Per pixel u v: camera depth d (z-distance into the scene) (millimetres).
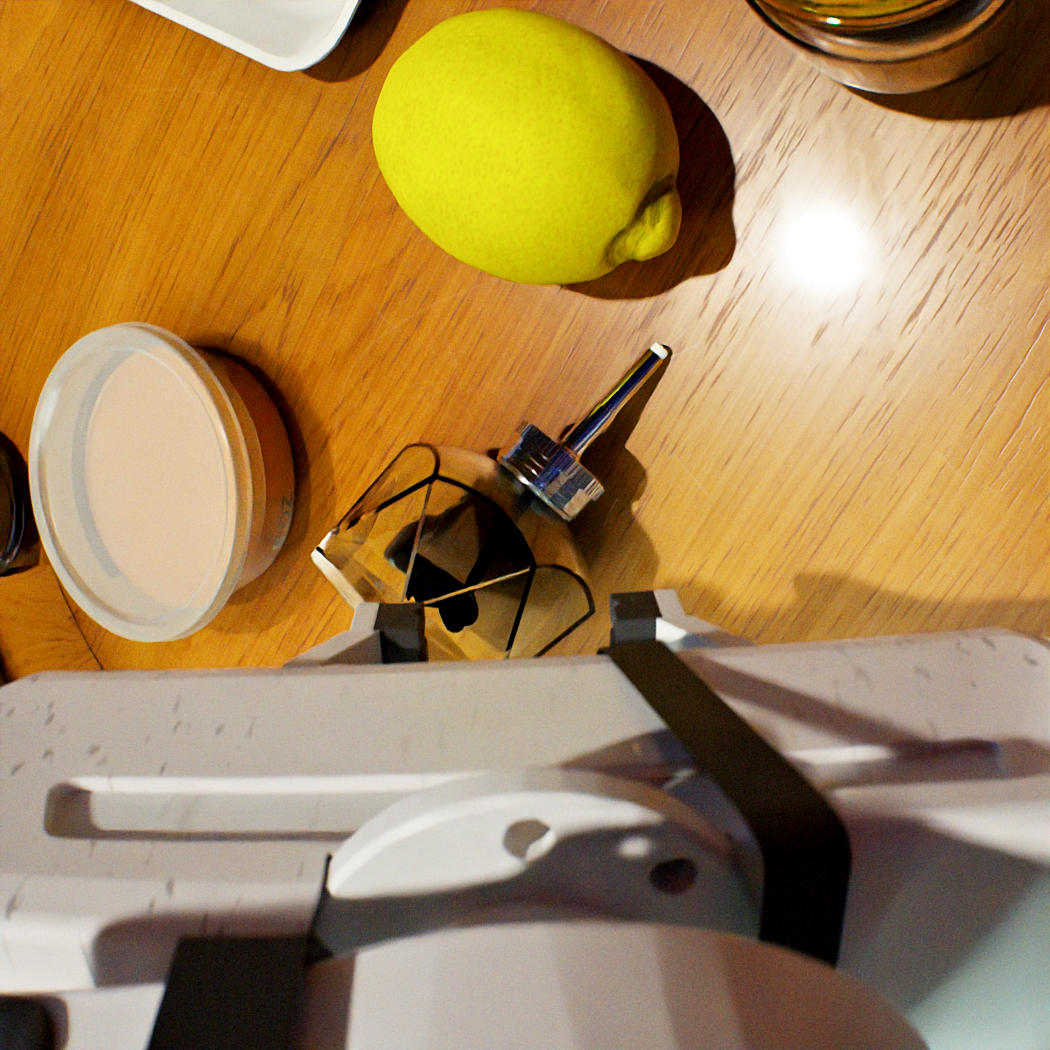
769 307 306
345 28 330
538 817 125
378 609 229
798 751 156
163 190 403
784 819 122
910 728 161
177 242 403
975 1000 132
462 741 162
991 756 156
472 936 85
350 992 81
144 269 413
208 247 396
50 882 126
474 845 126
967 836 122
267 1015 76
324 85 362
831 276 297
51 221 436
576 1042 73
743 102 299
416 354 361
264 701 173
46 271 442
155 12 394
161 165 402
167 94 396
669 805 131
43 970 121
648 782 154
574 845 127
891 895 124
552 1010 76
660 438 327
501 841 126
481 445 355
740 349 312
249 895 126
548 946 83
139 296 416
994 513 286
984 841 122
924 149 279
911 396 292
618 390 316
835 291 297
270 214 380
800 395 306
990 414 283
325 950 93
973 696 168
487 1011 76
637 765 155
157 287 411
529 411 345
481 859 127
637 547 336
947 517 293
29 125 437
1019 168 268
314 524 391
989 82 267
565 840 127
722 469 320
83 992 87
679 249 315
